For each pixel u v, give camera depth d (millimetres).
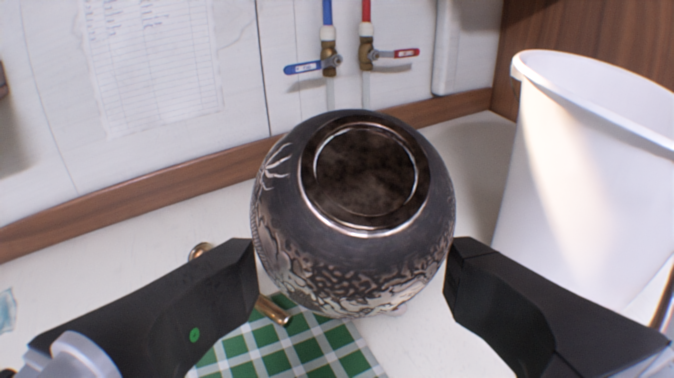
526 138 276
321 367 297
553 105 224
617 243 205
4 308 302
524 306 76
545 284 80
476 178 570
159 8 377
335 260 87
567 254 248
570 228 237
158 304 76
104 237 454
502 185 550
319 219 89
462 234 453
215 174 541
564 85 352
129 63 392
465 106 785
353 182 92
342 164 95
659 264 200
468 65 739
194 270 95
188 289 85
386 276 88
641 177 169
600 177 198
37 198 392
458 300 103
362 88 623
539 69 332
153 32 389
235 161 549
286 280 98
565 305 69
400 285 92
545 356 61
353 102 629
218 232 470
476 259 100
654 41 387
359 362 299
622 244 202
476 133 724
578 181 217
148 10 370
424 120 734
